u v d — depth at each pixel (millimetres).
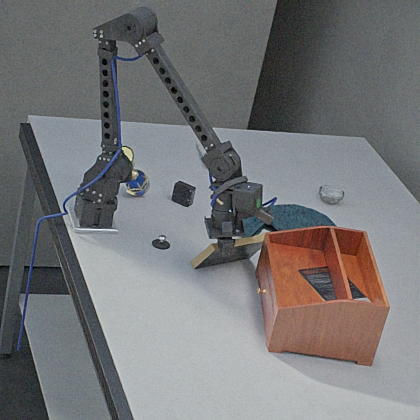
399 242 3500
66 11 4163
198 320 2936
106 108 3085
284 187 3662
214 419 2612
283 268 3037
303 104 4807
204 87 4452
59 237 3151
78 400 3613
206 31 4344
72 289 2991
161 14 4264
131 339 2810
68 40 4217
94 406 3604
